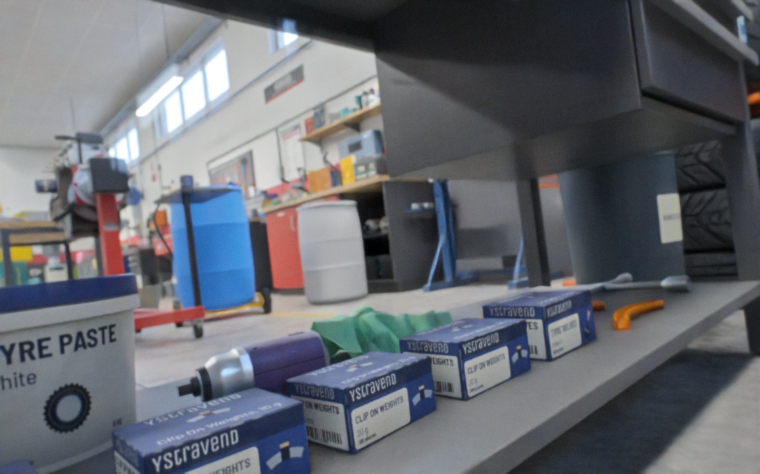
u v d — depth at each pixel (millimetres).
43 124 10836
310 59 5395
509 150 915
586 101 754
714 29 813
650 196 1392
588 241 1476
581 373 551
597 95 741
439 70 960
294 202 4541
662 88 714
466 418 456
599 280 1461
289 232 4717
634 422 814
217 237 3293
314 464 394
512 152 941
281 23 937
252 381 594
